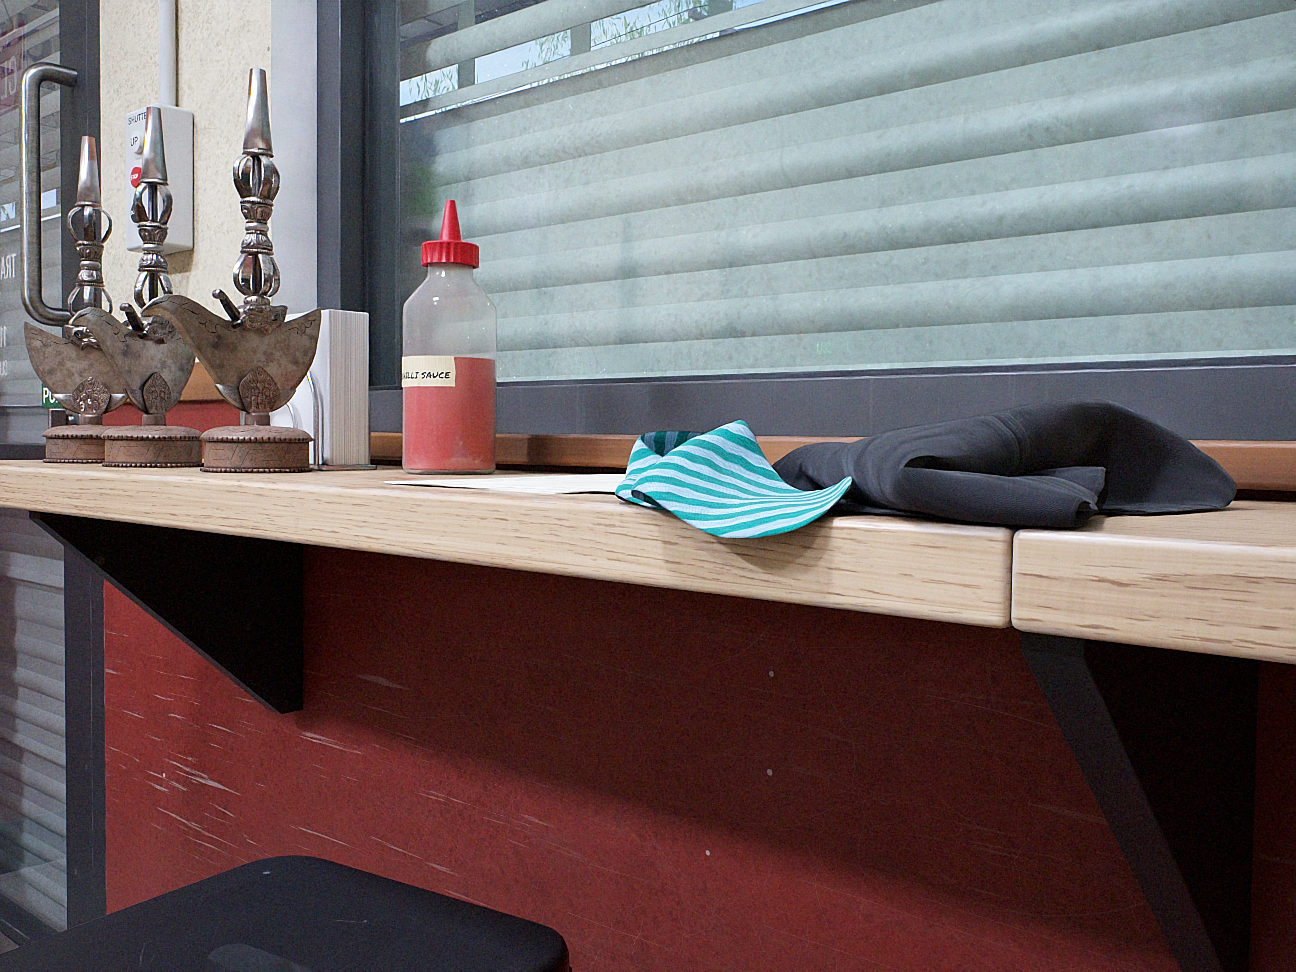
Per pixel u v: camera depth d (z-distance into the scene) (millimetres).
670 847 881
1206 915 548
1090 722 445
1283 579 334
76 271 1538
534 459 926
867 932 771
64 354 1057
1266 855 612
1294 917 604
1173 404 689
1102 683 427
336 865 797
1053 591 378
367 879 772
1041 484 394
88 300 1047
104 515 827
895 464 413
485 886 1022
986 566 393
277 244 1230
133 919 705
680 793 874
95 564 1034
